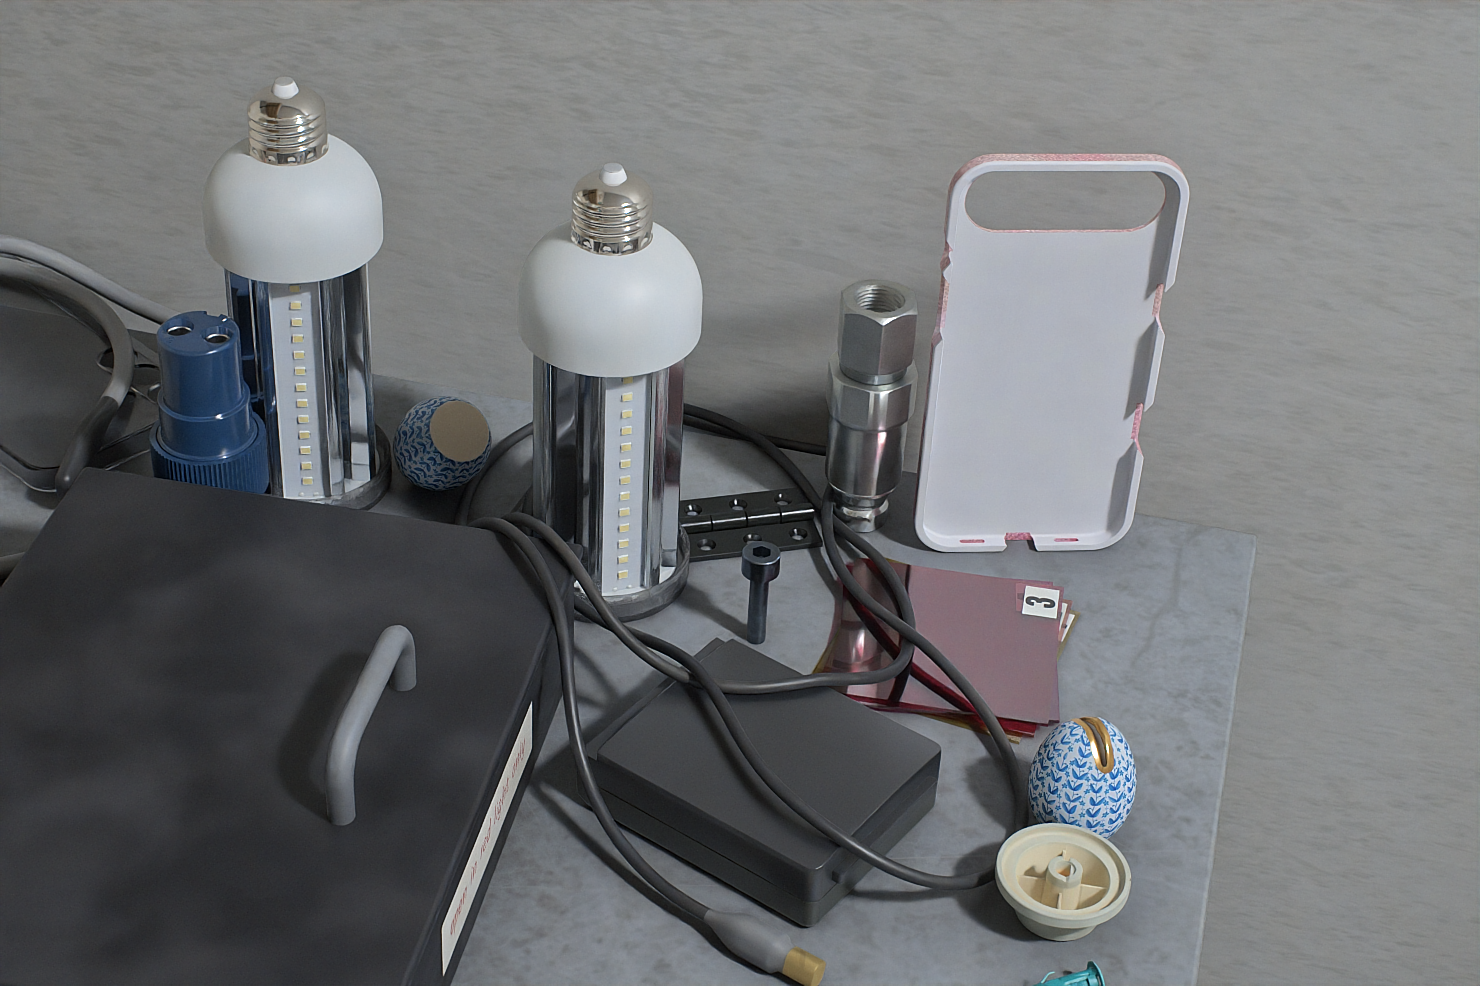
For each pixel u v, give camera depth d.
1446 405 0.944
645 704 0.820
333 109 0.987
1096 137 0.915
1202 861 0.807
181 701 0.769
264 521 0.842
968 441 0.907
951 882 0.774
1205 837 0.816
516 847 0.797
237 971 0.683
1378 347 0.937
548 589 0.812
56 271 1.045
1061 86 0.907
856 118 0.934
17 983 0.677
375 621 0.803
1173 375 0.965
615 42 0.941
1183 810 0.826
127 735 0.755
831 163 0.948
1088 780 0.788
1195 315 0.948
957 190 0.838
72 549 0.825
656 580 0.890
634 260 0.817
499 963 0.758
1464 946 1.093
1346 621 1.010
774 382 1.011
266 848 0.721
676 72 0.942
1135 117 0.907
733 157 0.957
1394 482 0.968
